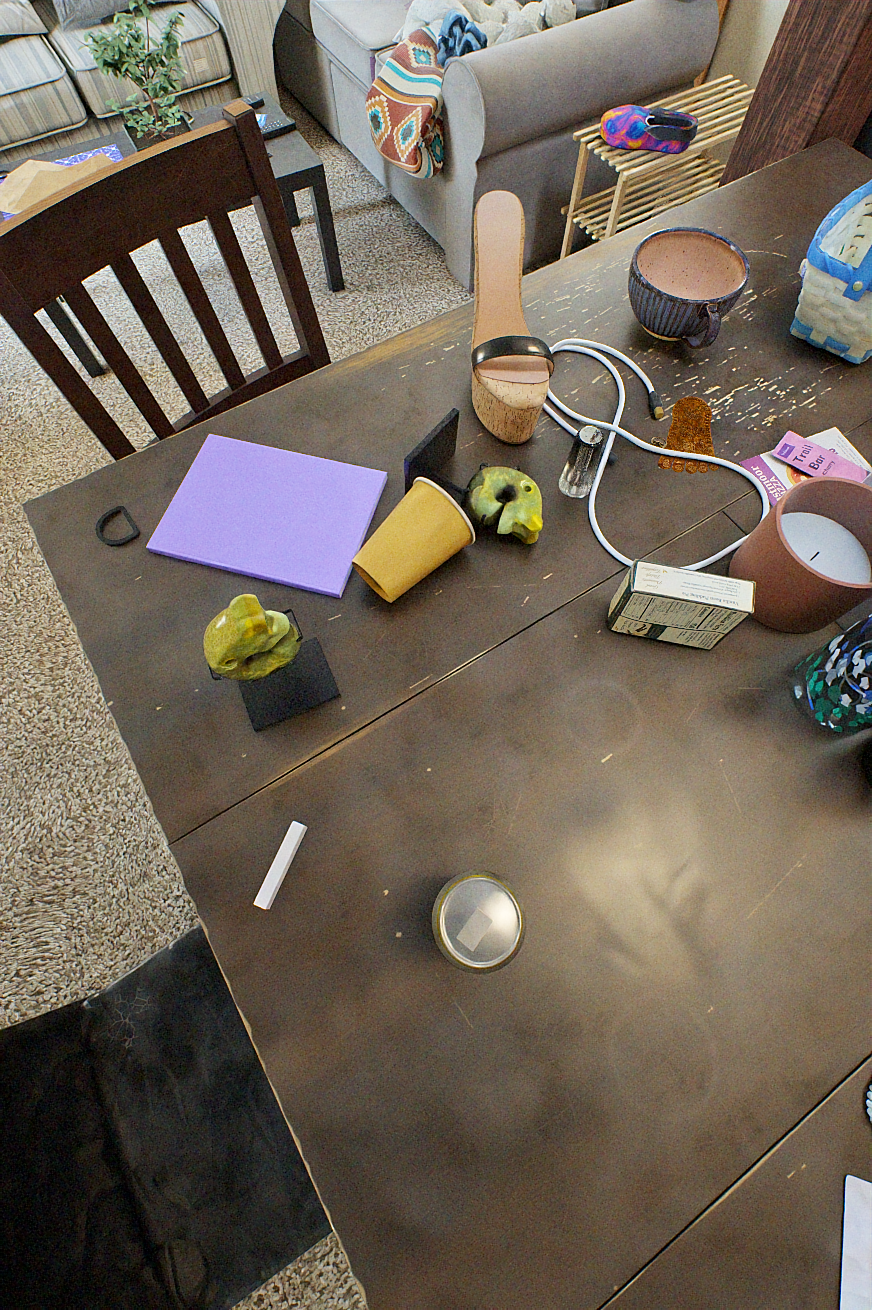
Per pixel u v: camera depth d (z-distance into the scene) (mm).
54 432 1885
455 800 521
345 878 496
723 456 672
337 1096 435
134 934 1302
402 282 2157
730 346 741
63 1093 630
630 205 1898
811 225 836
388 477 664
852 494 541
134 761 537
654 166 1651
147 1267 602
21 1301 488
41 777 1443
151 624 593
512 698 558
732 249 705
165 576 615
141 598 605
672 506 645
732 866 497
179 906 1324
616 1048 446
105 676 571
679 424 690
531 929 479
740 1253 399
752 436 683
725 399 706
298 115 2606
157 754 540
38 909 1325
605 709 553
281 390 719
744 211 850
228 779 530
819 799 518
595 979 464
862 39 806
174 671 572
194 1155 646
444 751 538
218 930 481
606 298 779
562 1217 407
